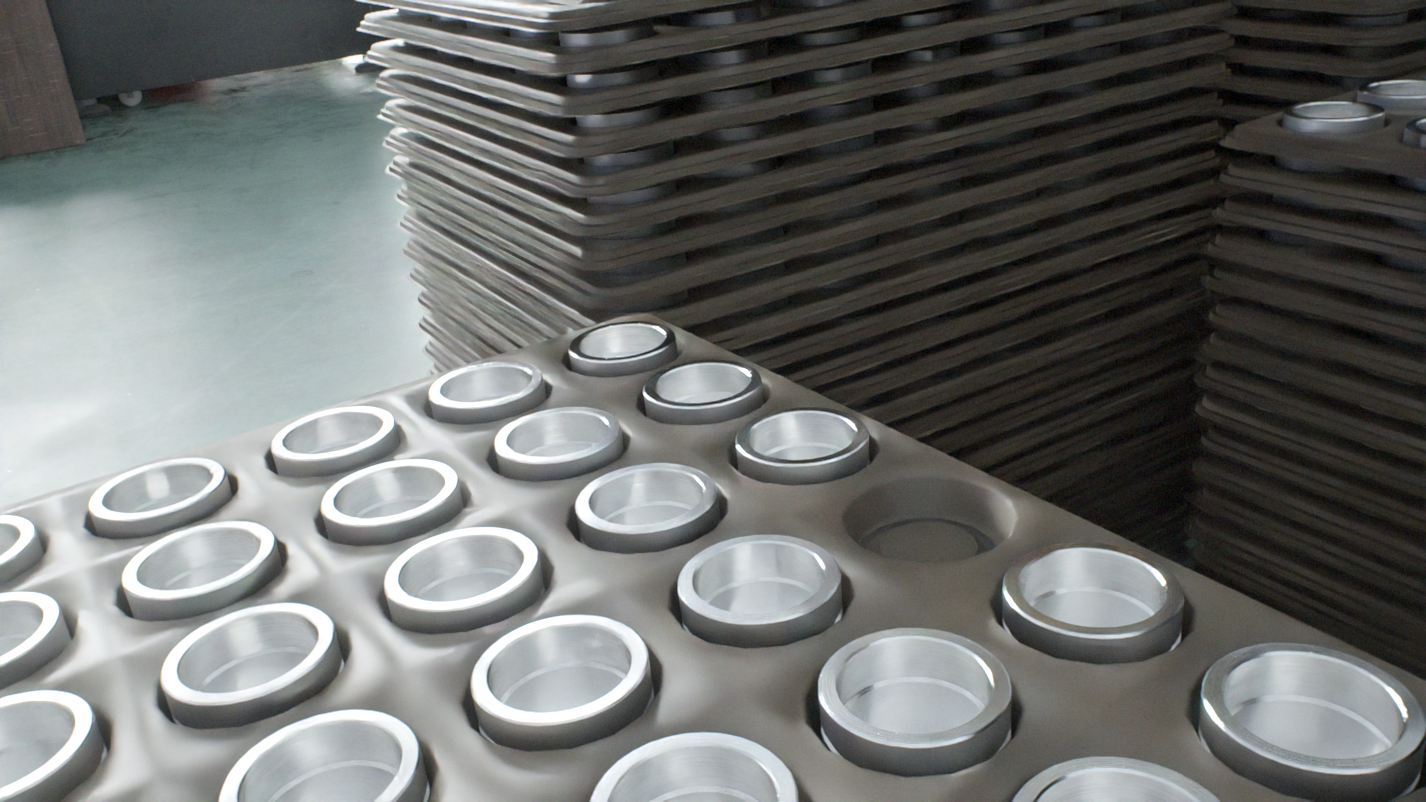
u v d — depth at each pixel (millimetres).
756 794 246
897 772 245
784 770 238
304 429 415
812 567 311
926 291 636
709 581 314
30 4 2674
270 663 308
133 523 362
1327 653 255
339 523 348
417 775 249
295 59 3279
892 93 603
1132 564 294
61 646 314
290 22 3244
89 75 3072
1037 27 616
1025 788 228
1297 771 227
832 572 300
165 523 364
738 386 427
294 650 311
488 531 335
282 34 3245
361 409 420
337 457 388
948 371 658
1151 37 668
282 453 394
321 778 266
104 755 278
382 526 345
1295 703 259
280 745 261
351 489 371
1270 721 255
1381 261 523
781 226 584
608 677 289
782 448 389
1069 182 674
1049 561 300
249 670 306
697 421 398
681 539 331
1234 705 259
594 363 442
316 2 3257
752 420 383
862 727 247
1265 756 230
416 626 306
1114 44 646
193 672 298
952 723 263
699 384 432
